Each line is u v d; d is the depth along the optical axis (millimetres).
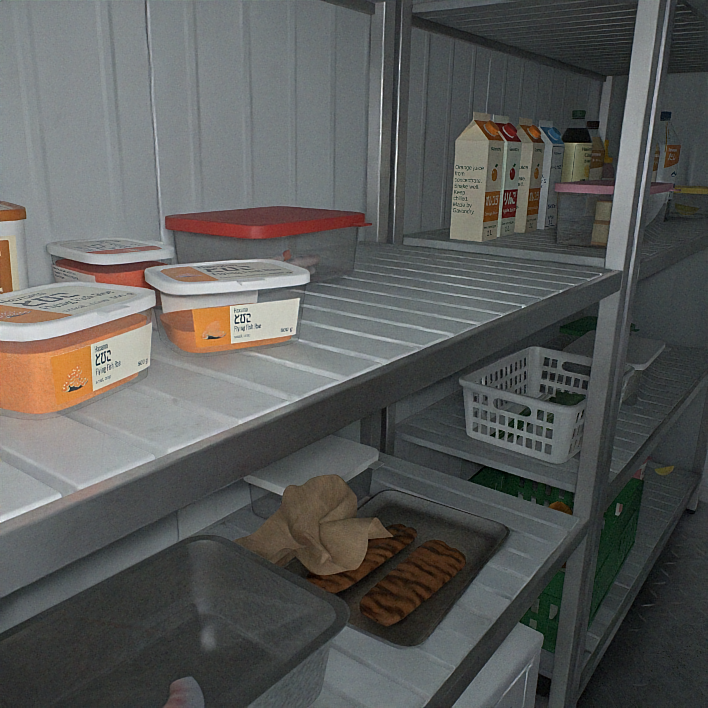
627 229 999
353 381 502
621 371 1121
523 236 1394
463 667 801
